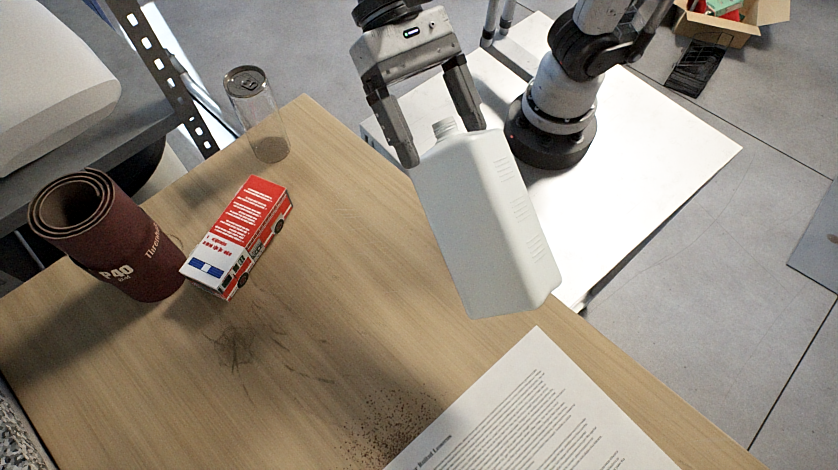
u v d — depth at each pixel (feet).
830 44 7.253
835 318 5.231
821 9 7.628
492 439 1.953
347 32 7.451
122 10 2.175
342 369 2.092
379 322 2.192
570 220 2.636
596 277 2.473
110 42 2.992
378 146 2.941
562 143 2.706
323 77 6.990
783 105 6.687
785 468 4.541
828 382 4.912
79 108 2.576
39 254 3.743
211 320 2.201
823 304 5.307
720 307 5.290
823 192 6.002
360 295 2.256
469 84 1.647
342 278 2.298
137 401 2.033
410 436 1.962
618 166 2.810
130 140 2.630
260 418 1.998
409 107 3.037
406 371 2.087
